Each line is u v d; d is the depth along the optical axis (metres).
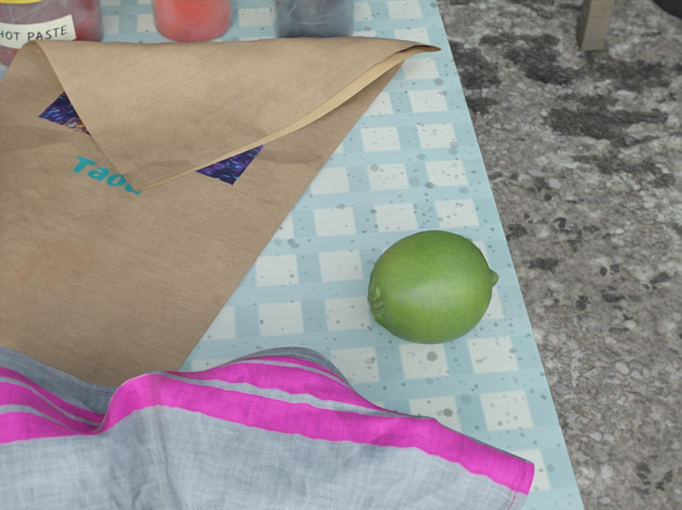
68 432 0.442
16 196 0.666
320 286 0.620
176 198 0.666
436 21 0.804
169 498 0.466
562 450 0.545
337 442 0.438
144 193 0.669
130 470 0.456
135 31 0.791
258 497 0.421
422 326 0.556
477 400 0.566
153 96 0.721
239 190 0.671
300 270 0.628
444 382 0.574
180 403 0.447
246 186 0.674
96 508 0.444
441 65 0.766
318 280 0.623
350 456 0.434
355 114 0.724
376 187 0.678
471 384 0.573
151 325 0.596
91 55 0.720
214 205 0.662
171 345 0.586
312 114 0.716
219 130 0.709
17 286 0.615
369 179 0.683
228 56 0.735
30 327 0.593
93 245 0.637
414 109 0.732
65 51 0.717
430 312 0.551
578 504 0.524
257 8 0.813
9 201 0.663
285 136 0.708
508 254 0.639
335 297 0.614
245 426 0.442
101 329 0.594
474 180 0.683
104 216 0.654
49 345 0.584
